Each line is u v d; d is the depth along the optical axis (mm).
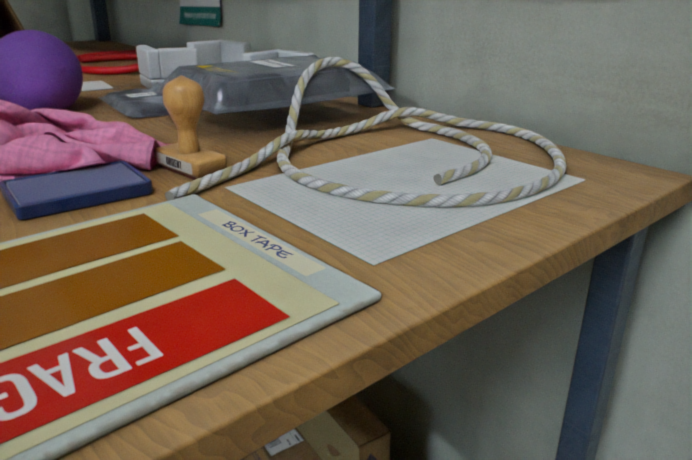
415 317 275
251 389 225
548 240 359
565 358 647
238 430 214
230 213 380
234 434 213
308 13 842
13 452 187
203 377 224
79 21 1612
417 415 879
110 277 294
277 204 408
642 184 462
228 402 218
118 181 418
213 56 908
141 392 214
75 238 337
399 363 271
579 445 573
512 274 319
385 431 731
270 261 316
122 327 252
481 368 751
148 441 199
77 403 207
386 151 538
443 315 284
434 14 668
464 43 646
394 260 330
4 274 296
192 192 419
